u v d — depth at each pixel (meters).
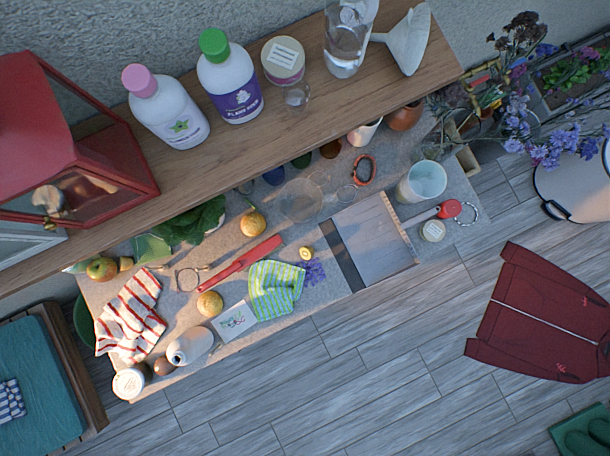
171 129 0.421
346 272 0.946
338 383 1.697
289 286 0.941
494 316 1.713
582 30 1.401
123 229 0.488
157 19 0.402
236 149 0.497
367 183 0.951
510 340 1.703
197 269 0.841
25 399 1.336
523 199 1.770
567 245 1.749
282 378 1.700
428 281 1.737
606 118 1.804
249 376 1.701
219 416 1.686
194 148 0.497
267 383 1.698
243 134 0.499
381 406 1.687
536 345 1.701
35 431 1.324
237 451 1.672
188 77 0.506
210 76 0.383
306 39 0.510
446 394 1.691
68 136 0.312
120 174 0.386
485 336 1.706
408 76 0.505
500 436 1.673
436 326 1.718
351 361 1.706
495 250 1.749
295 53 0.479
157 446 1.677
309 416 1.685
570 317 1.712
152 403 1.692
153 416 1.689
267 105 0.502
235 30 0.478
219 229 0.959
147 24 0.402
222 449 1.673
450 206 0.887
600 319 1.705
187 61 0.491
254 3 0.448
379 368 1.702
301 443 1.674
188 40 0.455
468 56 1.042
